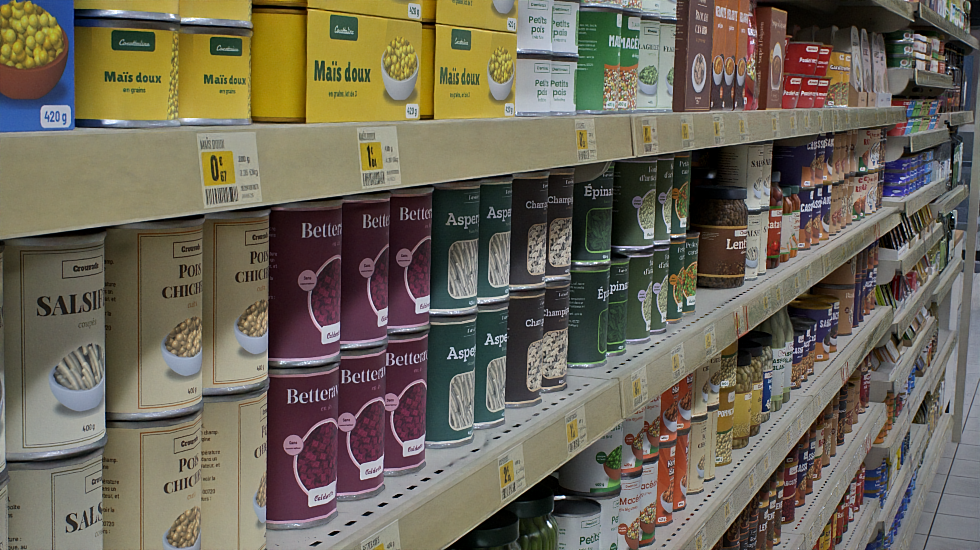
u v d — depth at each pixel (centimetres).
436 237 118.3
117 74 75.7
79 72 75.7
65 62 69.6
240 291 87.4
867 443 366.2
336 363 99.1
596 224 155.1
